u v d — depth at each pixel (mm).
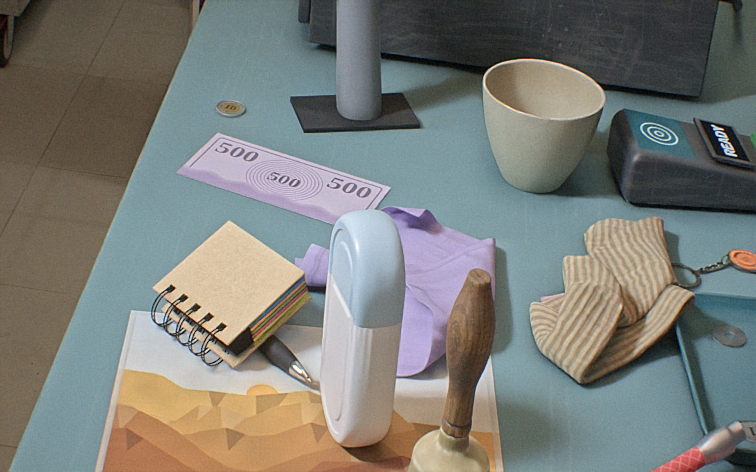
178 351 983
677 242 1169
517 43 1358
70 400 933
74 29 3579
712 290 1117
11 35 3369
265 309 972
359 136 1256
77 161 3073
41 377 2484
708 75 1431
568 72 1232
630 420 977
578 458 939
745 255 1158
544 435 954
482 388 986
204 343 960
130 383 951
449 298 1031
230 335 960
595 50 1355
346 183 1187
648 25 1340
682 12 1333
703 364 1030
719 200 1205
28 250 2788
